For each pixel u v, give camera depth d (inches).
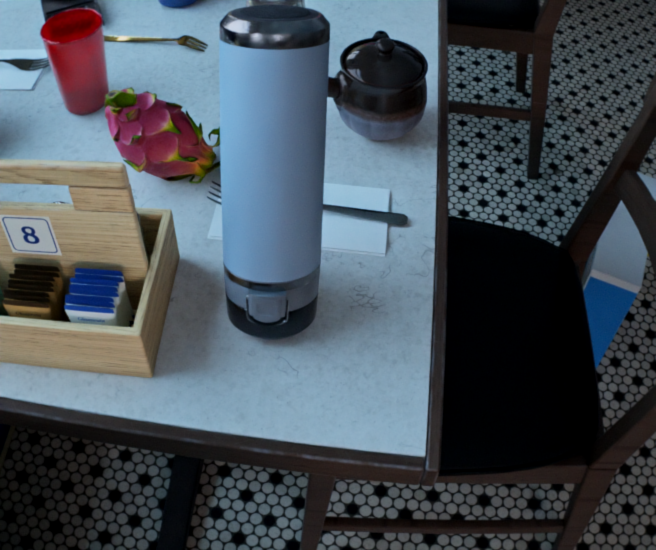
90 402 23.38
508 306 40.46
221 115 21.49
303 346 24.90
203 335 25.07
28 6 38.02
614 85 82.83
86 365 23.73
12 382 23.70
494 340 39.07
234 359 24.53
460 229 43.81
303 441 22.80
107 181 20.55
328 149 30.74
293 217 22.21
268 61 19.68
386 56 28.66
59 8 36.51
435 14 37.47
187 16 36.93
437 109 32.56
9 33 36.36
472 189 71.11
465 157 73.86
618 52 87.34
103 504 51.23
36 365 24.05
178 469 51.17
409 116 29.39
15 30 36.52
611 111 79.68
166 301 25.39
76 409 23.24
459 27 60.07
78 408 23.24
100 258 23.24
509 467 35.08
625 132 77.53
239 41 19.65
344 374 24.28
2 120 31.88
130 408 23.31
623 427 33.22
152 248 26.51
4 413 23.31
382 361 24.60
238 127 20.93
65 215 21.76
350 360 24.60
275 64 19.73
